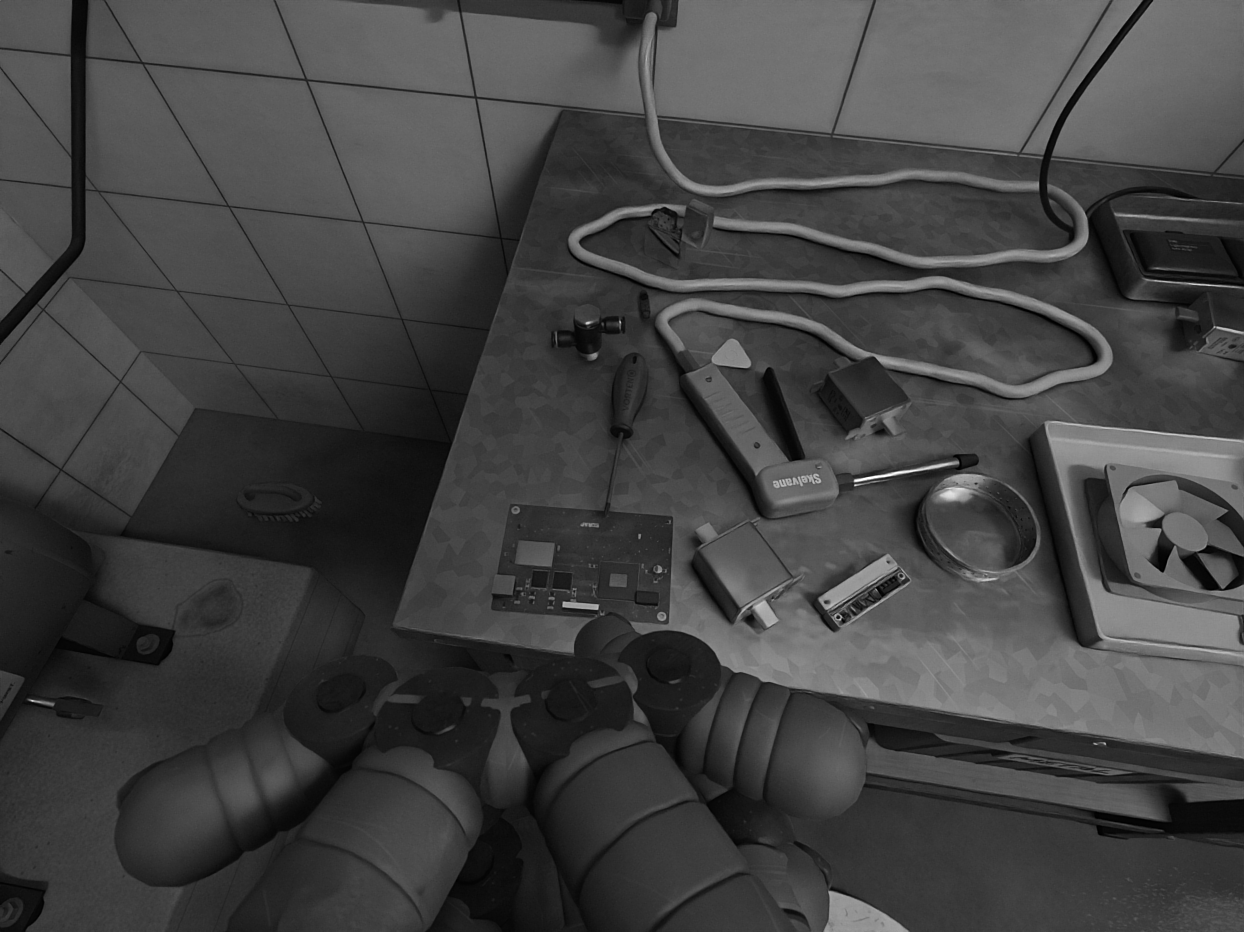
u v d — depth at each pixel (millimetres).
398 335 1134
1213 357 558
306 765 89
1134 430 492
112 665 938
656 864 72
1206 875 1045
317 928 67
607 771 82
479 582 447
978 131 685
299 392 1349
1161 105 637
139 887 803
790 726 90
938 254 618
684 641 103
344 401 1353
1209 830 875
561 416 518
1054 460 478
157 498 1361
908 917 1012
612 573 449
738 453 480
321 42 709
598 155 687
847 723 92
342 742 89
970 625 437
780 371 544
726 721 92
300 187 885
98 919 787
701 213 537
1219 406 532
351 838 75
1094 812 1086
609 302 581
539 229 628
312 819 78
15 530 714
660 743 95
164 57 752
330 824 77
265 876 73
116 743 885
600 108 725
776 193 660
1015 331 570
